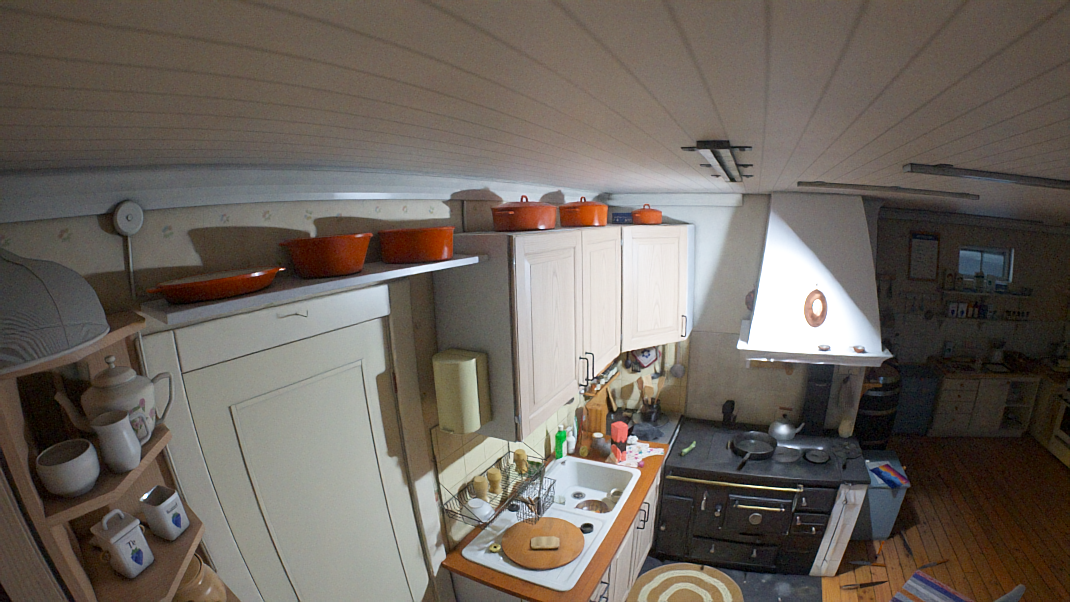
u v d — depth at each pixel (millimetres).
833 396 2652
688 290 2793
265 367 984
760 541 2314
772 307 2291
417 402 1503
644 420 3031
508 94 556
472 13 303
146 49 221
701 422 3055
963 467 2794
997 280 3358
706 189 2523
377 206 1324
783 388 2816
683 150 1024
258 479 935
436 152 1021
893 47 277
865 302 2052
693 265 2960
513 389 1508
